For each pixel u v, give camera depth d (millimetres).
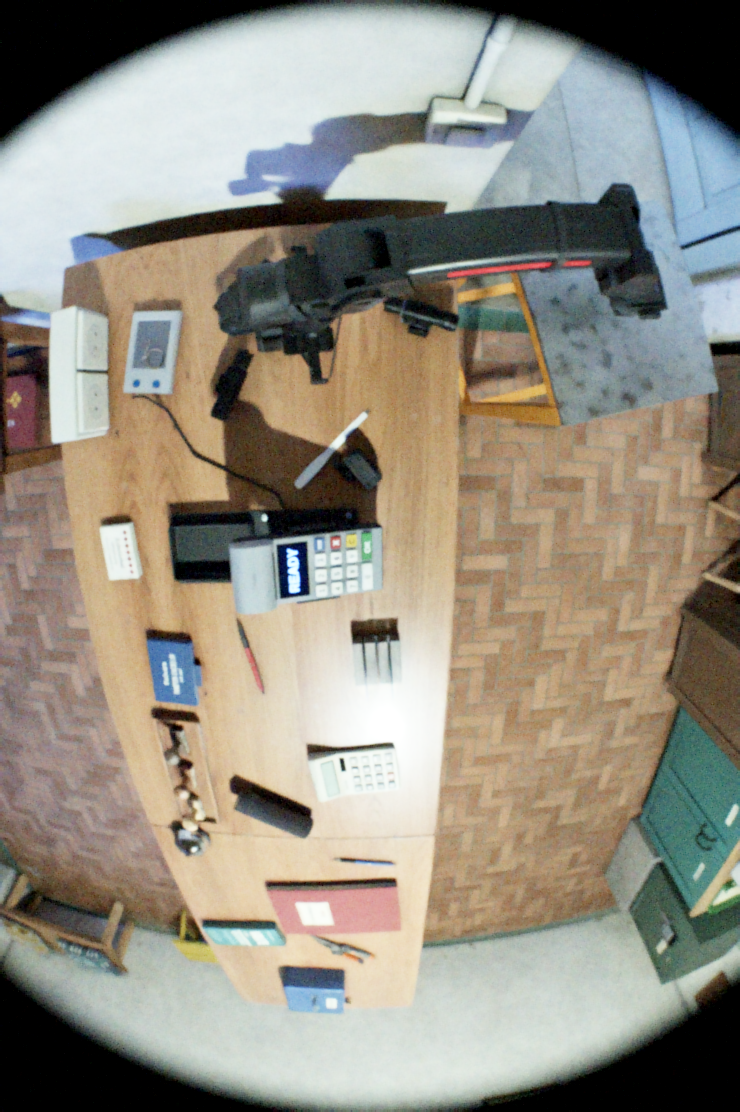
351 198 626
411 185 575
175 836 882
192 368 655
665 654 1879
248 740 838
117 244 683
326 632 780
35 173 347
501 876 2262
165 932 2437
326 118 380
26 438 1308
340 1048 1717
